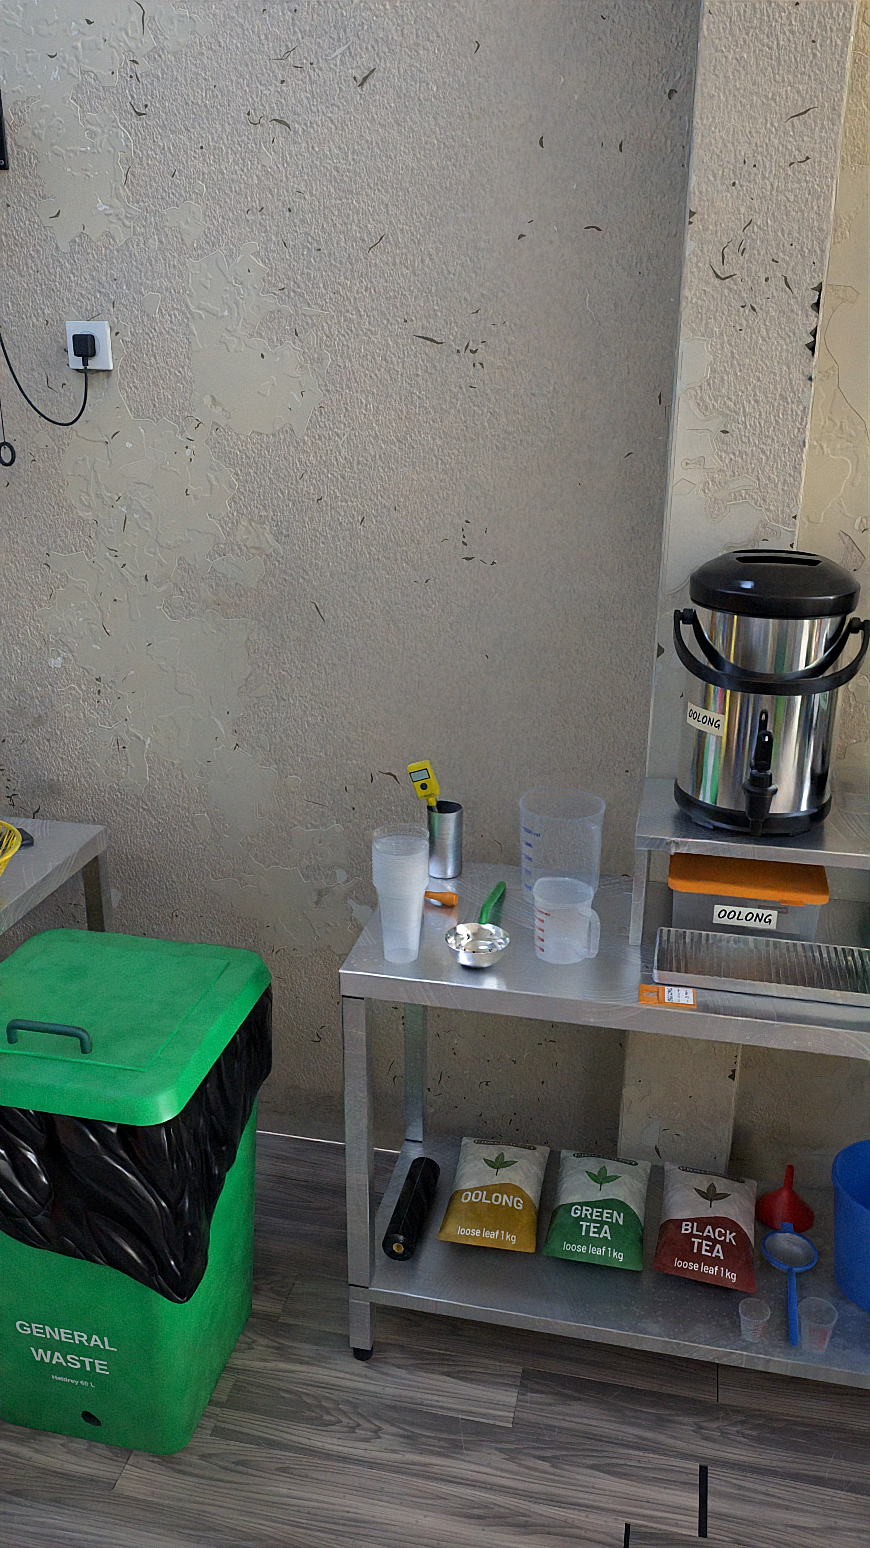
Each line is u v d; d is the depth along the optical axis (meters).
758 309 1.856
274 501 2.252
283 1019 2.649
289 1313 2.255
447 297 2.063
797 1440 2.002
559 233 1.990
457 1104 2.625
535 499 2.146
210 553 2.315
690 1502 1.894
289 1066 2.689
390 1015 2.585
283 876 2.523
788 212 1.802
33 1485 1.914
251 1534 1.839
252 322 2.147
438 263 2.047
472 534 2.192
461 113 1.961
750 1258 2.089
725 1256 2.072
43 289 2.211
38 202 2.159
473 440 2.135
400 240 2.048
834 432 2.000
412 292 2.072
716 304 1.866
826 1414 2.052
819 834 1.894
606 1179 2.228
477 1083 2.595
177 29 2.010
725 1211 2.152
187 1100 1.716
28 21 2.057
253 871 2.537
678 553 2.004
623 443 2.081
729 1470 1.948
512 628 2.236
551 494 2.137
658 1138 2.402
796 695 1.763
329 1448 1.982
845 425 1.993
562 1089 2.554
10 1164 1.756
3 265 2.212
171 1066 1.731
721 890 1.935
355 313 2.105
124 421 2.261
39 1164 1.749
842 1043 1.731
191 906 2.601
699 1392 2.092
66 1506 1.880
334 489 2.220
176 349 2.195
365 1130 1.974
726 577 1.776
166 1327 1.851
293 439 2.205
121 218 2.135
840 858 1.830
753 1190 2.266
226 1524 1.854
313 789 2.440
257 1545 1.822
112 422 2.267
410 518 2.207
